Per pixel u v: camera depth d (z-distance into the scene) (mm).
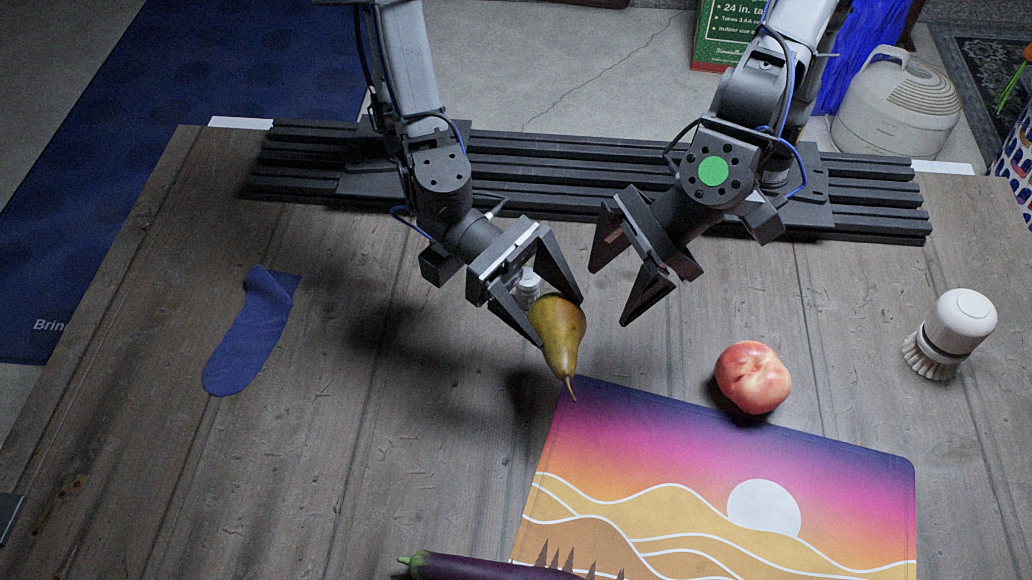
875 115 2097
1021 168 1953
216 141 1278
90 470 916
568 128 2348
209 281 1094
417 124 859
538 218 1161
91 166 2233
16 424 954
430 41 2631
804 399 971
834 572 835
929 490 895
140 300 1074
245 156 1255
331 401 973
